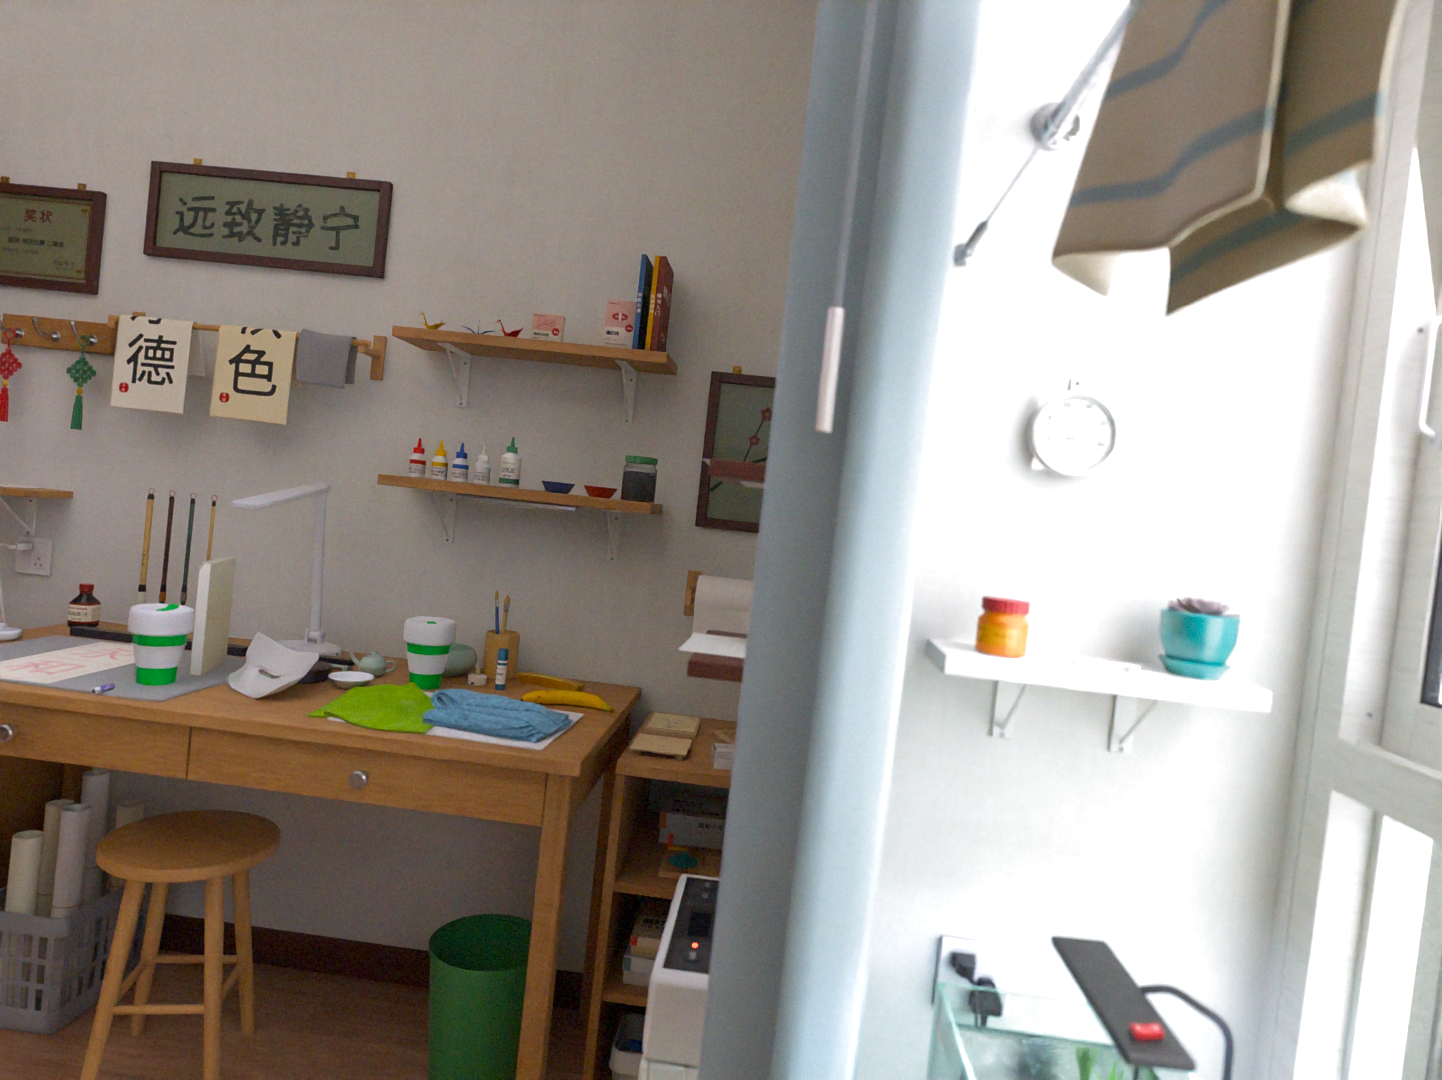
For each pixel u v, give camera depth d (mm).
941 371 1077
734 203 1983
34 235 2083
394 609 2054
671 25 1984
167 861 1587
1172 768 1069
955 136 866
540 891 1425
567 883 2041
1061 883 1080
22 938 1738
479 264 2024
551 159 2008
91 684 1529
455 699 1546
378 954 2061
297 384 2027
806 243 928
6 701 1461
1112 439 1052
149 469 2085
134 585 2093
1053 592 1074
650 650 2017
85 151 2079
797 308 931
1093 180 692
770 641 938
